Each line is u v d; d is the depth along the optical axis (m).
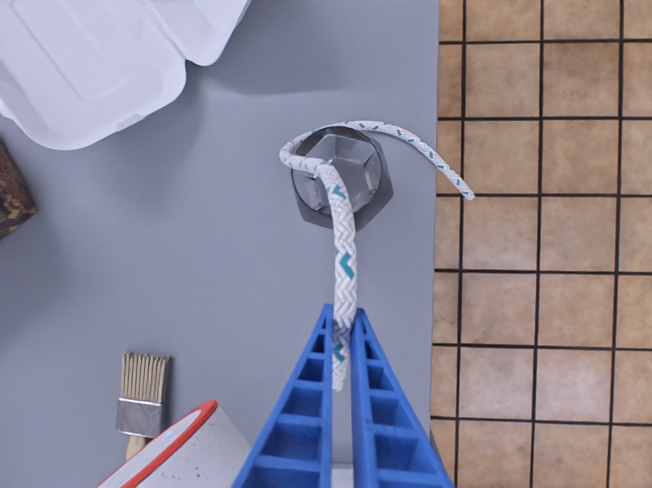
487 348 1.123
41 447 0.449
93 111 0.398
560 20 1.084
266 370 0.425
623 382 1.096
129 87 0.413
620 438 1.100
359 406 0.137
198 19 0.416
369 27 0.407
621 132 1.080
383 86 0.408
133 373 0.423
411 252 0.410
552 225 1.100
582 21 1.079
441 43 1.113
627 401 1.096
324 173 0.214
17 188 0.415
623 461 1.101
